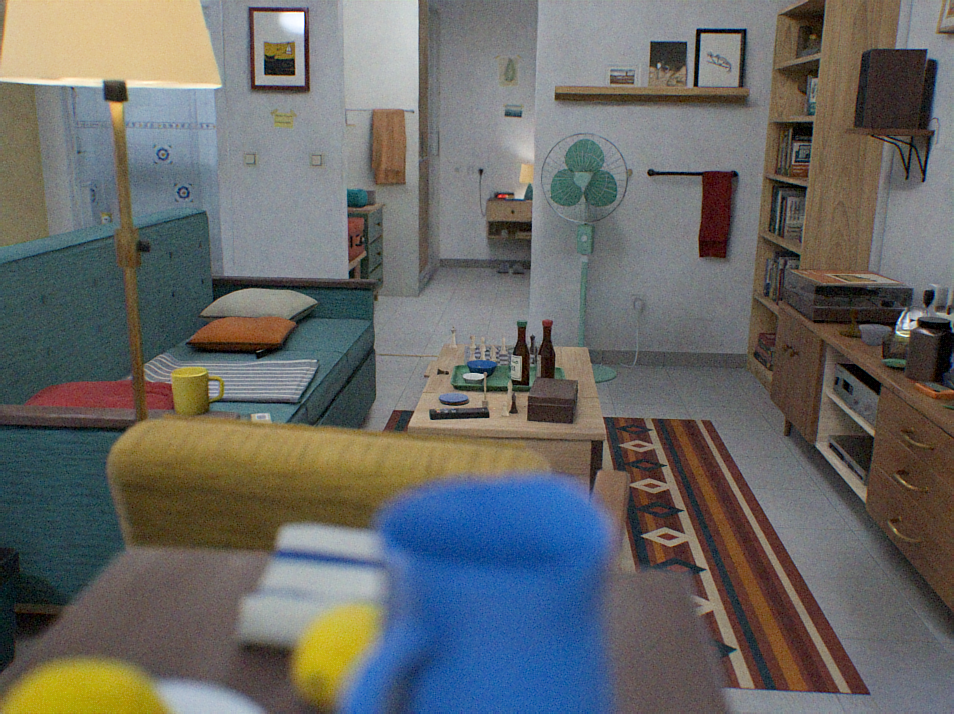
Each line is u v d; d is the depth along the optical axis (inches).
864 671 85.34
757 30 176.97
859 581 102.41
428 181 287.32
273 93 185.06
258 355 125.57
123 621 23.62
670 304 191.01
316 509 41.54
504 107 309.31
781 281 172.57
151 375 113.78
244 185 189.96
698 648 22.83
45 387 101.01
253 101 185.68
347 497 41.00
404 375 183.37
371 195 243.41
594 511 15.39
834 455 124.00
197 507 42.92
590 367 125.53
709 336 192.20
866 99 131.35
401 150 253.79
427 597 13.29
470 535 16.59
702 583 101.05
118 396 93.67
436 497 16.19
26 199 186.09
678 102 181.05
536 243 189.48
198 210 147.97
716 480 130.78
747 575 103.03
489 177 315.30
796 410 136.80
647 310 191.59
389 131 252.54
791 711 79.28
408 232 262.15
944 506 87.35
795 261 167.98
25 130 184.98
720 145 182.61
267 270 194.11
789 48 174.86
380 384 176.76
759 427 154.92
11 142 180.19
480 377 116.01
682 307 191.02
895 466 99.29
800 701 80.69
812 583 101.78
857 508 122.26
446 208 318.74
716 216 183.16
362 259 236.86
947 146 125.17
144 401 68.09
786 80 176.31
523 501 16.62
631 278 190.14
